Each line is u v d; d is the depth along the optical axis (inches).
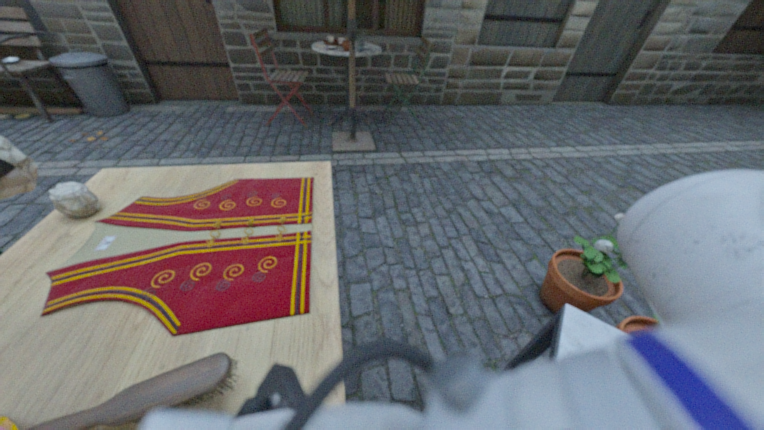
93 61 96.23
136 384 13.48
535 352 25.17
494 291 55.12
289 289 19.72
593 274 44.89
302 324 18.02
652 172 99.07
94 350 16.12
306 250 22.68
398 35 122.67
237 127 107.39
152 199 26.53
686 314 5.88
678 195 7.11
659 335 2.23
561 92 156.04
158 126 104.07
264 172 31.77
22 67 93.21
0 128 94.96
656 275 6.81
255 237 23.55
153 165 83.34
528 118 135.39
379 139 106.67
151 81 118.13
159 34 109.19
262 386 6.04
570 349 18.97
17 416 13.66
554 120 134.90
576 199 82.58
